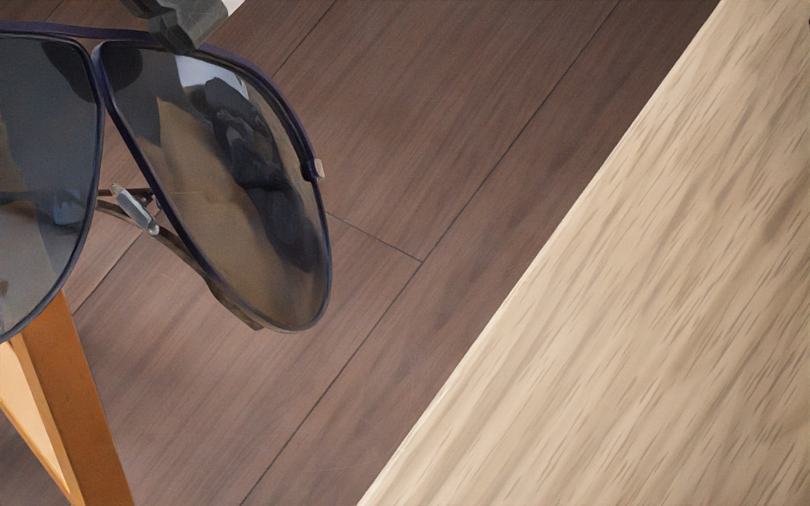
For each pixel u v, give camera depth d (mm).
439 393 573
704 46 629
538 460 557
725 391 562
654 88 1611
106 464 1249
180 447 1479
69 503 1464
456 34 1663
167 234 430
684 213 596
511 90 1626
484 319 1511
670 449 555
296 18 1691
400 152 1604
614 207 600
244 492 1454
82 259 1581
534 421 564
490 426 564
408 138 1611
